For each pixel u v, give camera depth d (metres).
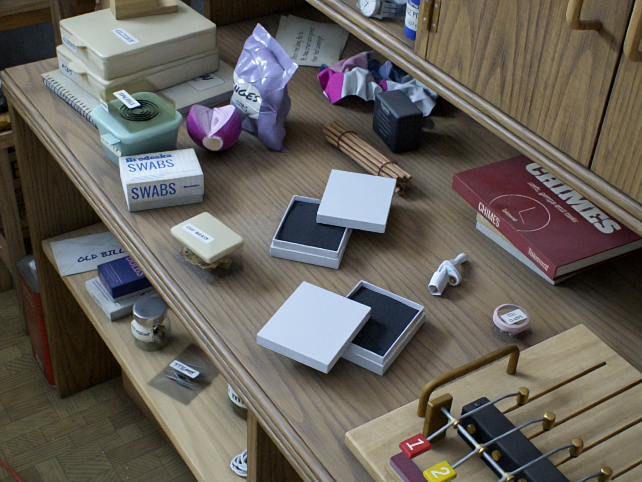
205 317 1.019
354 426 0.912
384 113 1.280
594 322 1.045
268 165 1.250
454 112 1.381
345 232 1.109
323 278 1.079
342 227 1.121
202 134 1.219
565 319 1.046
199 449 1.263
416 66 1.120
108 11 1.378
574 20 0.845
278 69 1.224
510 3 0.956
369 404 0.935
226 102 1.370
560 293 1.080
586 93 0.908
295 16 1.583
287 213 1.140
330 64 1.469
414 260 1.112
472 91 1.054
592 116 0.911
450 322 1.033
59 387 1.795
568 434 0.892
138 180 1.136
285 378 0.956
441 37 1.063
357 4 1.193
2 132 1.684
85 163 1.232
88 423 1.773
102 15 1.367
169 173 1.150
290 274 1.081
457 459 0.862
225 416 1.310
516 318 1.007
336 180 1.169
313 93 1.403
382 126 1.297
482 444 0.812
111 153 1.217
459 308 1.051
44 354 1.789
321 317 0.976
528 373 0.951
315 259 1.091
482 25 1.001
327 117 1.352
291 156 1.270
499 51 0.991
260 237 1.131
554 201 1.106
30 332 1.834
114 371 1.852
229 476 1.232
